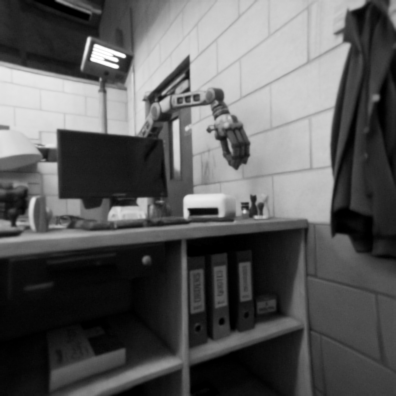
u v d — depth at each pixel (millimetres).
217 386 1427
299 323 1235
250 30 1548
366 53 903
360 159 872
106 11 4332
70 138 1206
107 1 4249
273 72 1402
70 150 1196
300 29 1266
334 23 1110
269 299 1326
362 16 969
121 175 1278
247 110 1573
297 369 1277
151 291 1209
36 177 3023
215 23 1834
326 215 1159
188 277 1054
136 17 3168
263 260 1445
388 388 1009
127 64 1940
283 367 1346
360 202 858
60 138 1187
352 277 1074
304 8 1253
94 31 4814
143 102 3033
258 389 1402
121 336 1158
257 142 1503
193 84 2092
